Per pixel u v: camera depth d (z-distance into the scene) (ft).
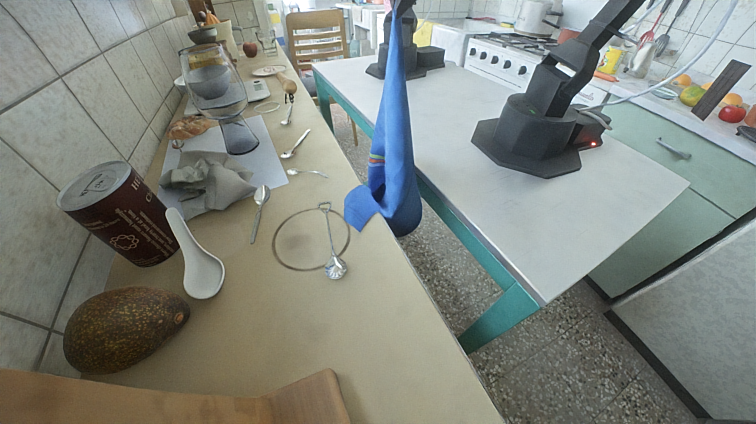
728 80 1.641
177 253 0.919
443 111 1.810
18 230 0.551
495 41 3.814
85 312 0.507
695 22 2.491
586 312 3.435
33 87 0.675
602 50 3.194
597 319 3.351
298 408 0.519
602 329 3.244
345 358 0.672
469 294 3.705
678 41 2.734
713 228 1.985
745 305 1.806
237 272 0.864
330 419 0.505
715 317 2.055
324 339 0.708
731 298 1.904
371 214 1.042
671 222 2.338
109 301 0.545
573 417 2.546
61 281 0.650
